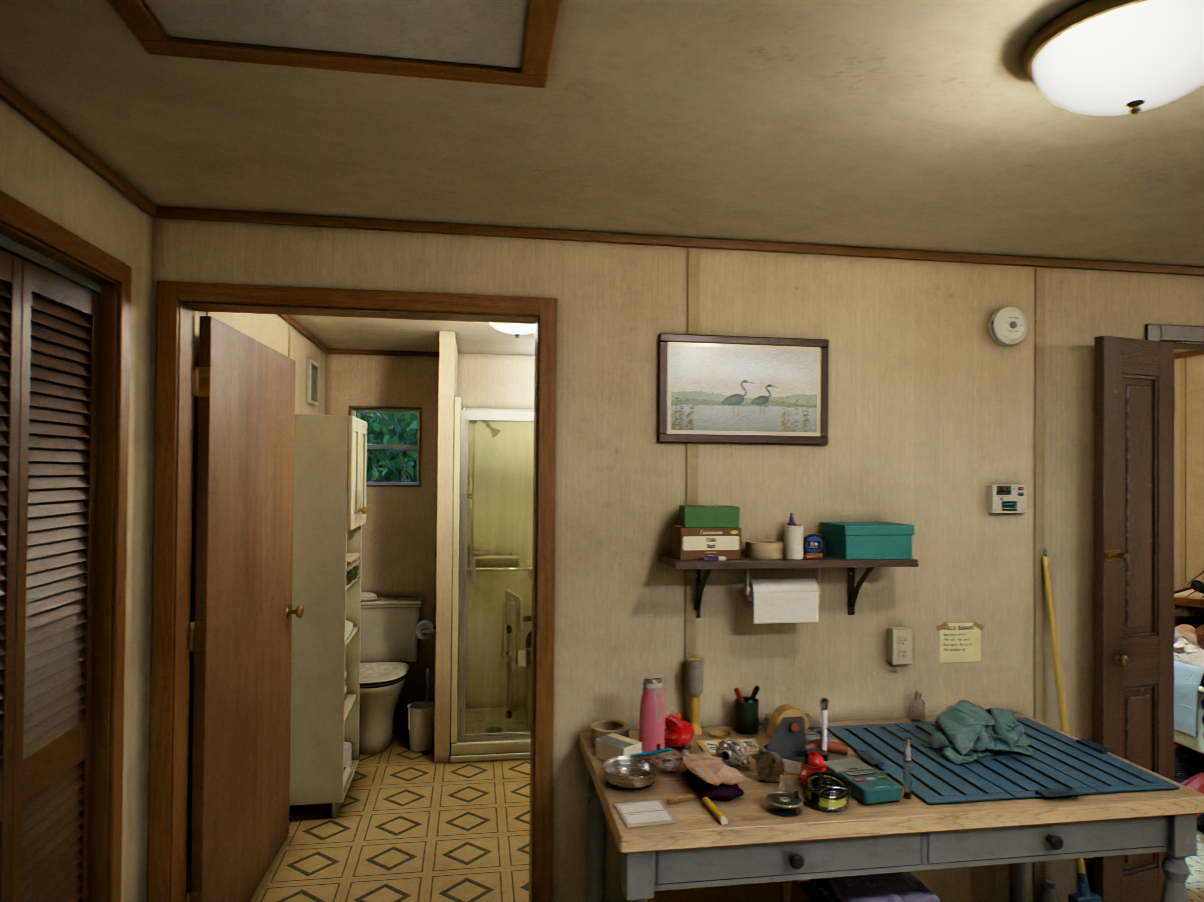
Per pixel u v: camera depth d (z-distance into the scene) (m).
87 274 1.960
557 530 2.460
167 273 2.287
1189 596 4.383
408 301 2.383
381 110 1.651
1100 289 2.773
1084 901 2.498
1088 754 2.299
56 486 1.854
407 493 5.027
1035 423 2.722
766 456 2.571
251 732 2.869
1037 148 1.813
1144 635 2.691
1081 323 2.760
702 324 2.541
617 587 2.488
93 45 1.407
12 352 1.665
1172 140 1.763
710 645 2.534
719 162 1.912
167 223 2.289
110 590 2.052
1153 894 2.692
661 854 1.816
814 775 1.974
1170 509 2.740
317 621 3.565
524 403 5.151
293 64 1.439
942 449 2.670
